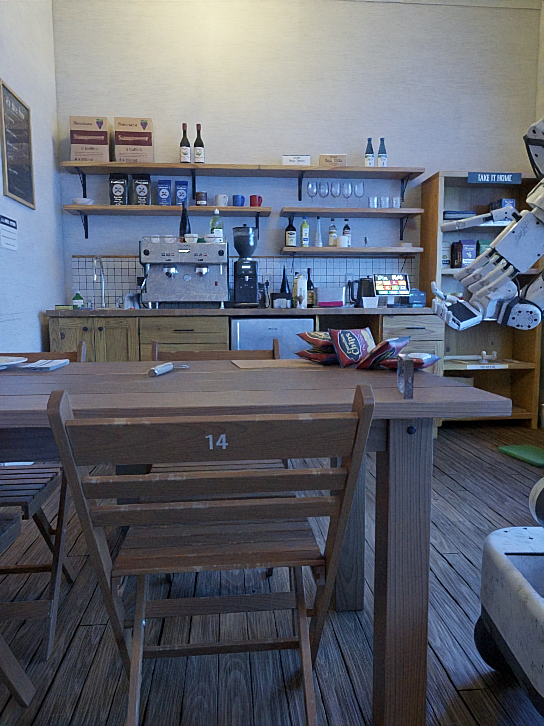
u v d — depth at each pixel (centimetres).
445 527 226.1
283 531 116.9
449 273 387.4
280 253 403.2
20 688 121.3
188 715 122.6
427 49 402.9
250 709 124.3
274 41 392.4
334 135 403.5
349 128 404.0
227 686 131.9
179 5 384.0
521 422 420.8
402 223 414.8
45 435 101.4
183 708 124.8
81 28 379.8
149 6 382.2
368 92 402.4
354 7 394.9
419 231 417.2
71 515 241.6
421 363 134.2
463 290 423.8
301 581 117.9
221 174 392.6
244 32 389.9
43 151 354.2
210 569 100.8
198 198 383.4
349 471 82.9
